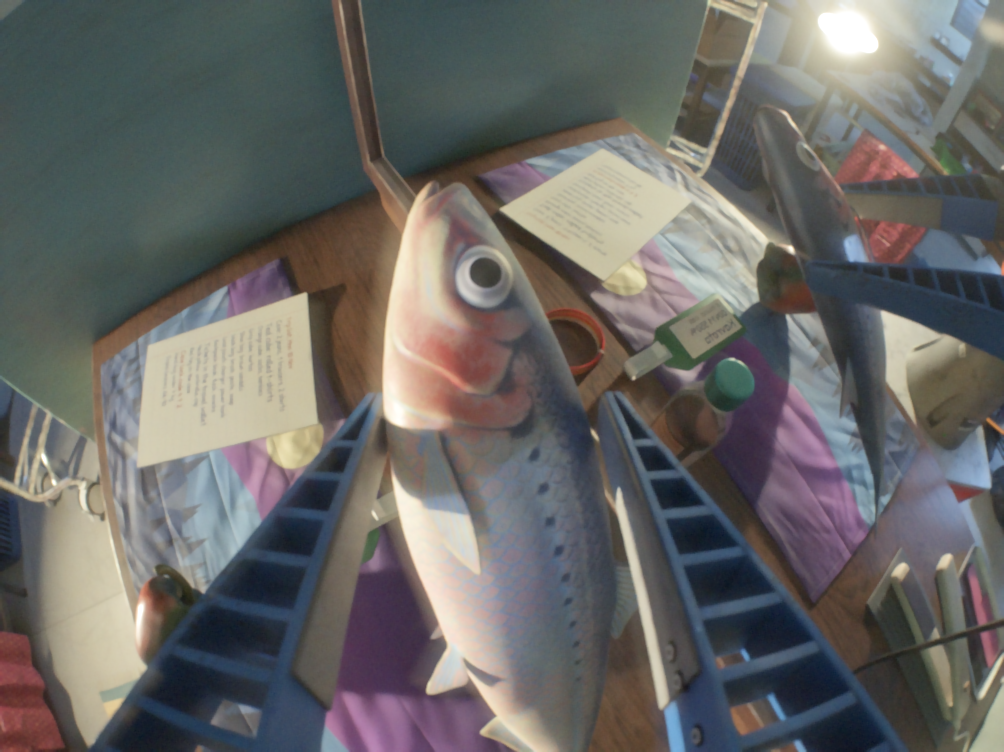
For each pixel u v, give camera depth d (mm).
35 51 142
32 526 910
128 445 354
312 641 52
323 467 85
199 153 353
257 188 433
